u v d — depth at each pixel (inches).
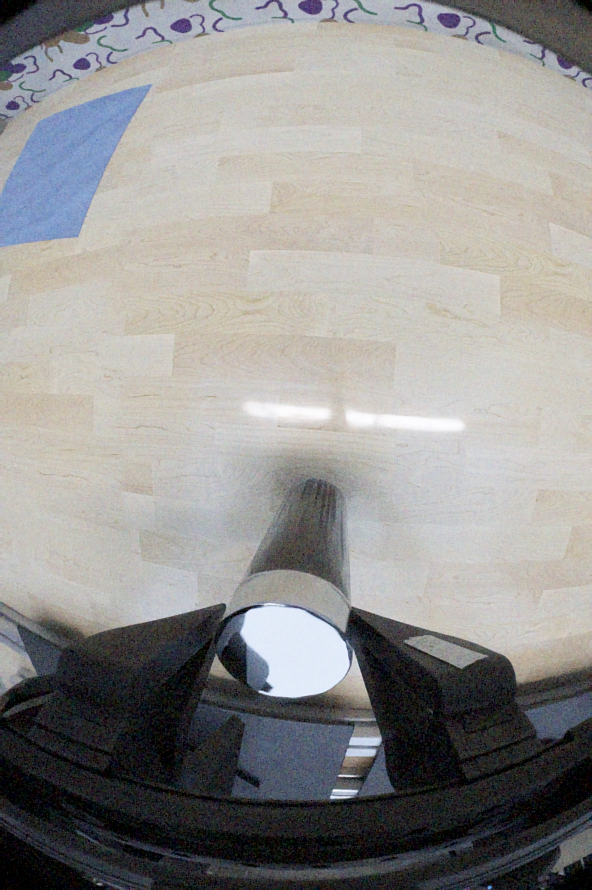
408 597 9.83
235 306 9.14
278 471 9.66
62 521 10.80
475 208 8.01
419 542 9.55
